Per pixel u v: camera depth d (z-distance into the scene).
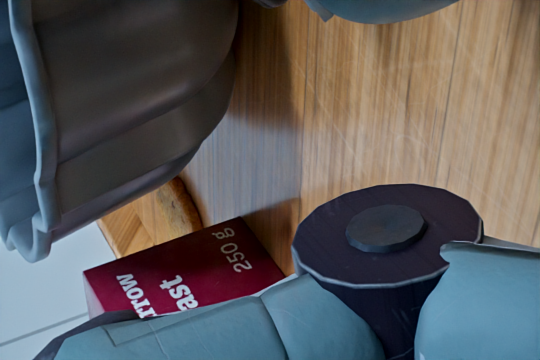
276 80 0.459
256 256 0.524
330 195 0.445
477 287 0.085
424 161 0.370
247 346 0.085
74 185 0.437
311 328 0.086
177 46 0.419
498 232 0.343
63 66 0.396
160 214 0.673
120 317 0.093
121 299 0.507
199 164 0.579
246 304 0.087
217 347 0.085
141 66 0.413
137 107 0.424
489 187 0.340
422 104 0.360
